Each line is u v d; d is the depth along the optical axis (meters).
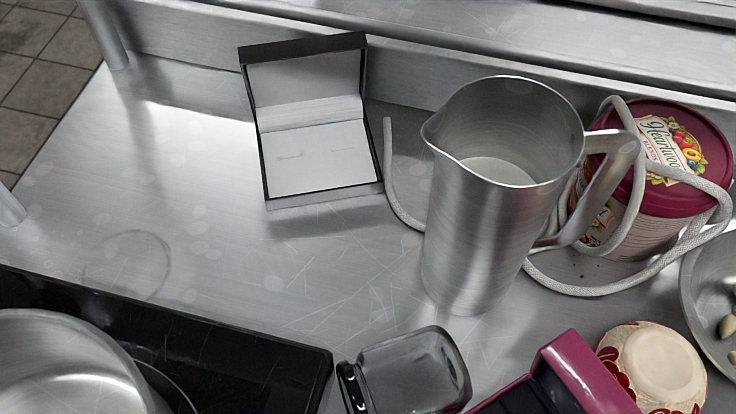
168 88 0.667
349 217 0.577
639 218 0.481
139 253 0.556
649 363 0.438
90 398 0.417
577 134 0.376
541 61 0.584
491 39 0.711
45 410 0.412
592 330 0.517
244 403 0.419
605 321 0.521
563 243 0.498
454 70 0.591
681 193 0.459
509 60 0.593
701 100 0.553
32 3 2.025
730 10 0.716
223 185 0.597
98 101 0.657
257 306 0.528
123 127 0.637
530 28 0.721
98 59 1.884
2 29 1.956
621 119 0.479
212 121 0.642
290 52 0.531
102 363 0.412
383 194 0.592
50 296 0.462
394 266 0.549
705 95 0.566
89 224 0.572
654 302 0.531
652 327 0.454
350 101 0.616
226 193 0.592
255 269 0.547
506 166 0.458
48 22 1.975
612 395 0.385
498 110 0.418
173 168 0.608
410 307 0.528
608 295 0.534
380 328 0.517
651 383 0.428
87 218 0.576
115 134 0.632
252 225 0.572
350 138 0.619
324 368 0.438
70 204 0.584
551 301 0.531
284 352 0.439
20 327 0.361
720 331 0.505
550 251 0.558
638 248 0.523
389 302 0.530
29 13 1.998
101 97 0.660
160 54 0.689
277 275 0.544
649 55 0.697
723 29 0.721
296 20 0.622
